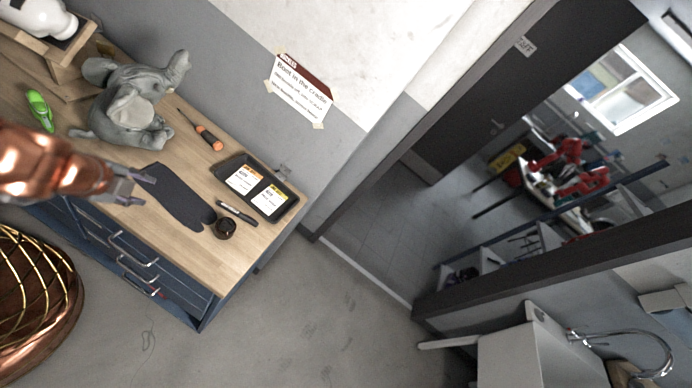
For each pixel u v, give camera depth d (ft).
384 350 5.616
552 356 4.489
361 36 1.854
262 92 2.483
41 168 1.018
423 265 7.714
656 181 13.935
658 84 12.155
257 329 4.618
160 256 2.224
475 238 10.038
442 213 9.825
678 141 12.653
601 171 8.770
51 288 3.168
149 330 3.894
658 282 3.460
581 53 6.443
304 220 5.818
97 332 3.613
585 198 4.957
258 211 2.513
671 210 3.308
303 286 5.485
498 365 4.180
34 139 0.983
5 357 2.735
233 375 4.102
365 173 4.353
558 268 4.053
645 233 3.378
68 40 2.011
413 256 7.709
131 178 2.172
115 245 2.160
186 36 2.455
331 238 6.545
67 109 2.216
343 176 4.588
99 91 2.409
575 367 4.430
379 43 1.834
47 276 3.207
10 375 2.808
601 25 6.035
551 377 4.803
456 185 11.710
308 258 5.908
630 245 3.430
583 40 6.294
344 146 2.470
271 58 2.236
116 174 1.410
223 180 2.506
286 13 1.968
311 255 5.990
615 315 4.025
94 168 1.231
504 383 3.918
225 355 4.188
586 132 13.903
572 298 4.160
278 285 5.232
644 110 12.869
